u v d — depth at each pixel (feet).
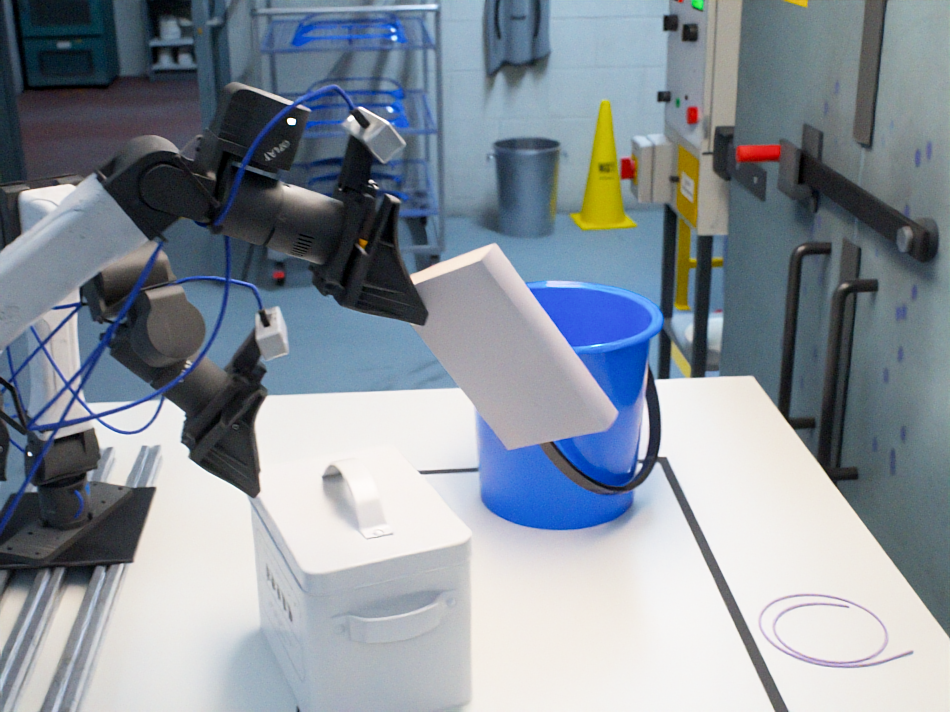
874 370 6.472
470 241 18.652
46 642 4.789
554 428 3.739
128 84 32.101
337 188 3.651
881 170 6.273
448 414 6.713
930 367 5.826
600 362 5.247
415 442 6.397
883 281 6.311
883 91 6.205
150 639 4.802
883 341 6.344
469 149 19.646
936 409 5.783
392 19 18.522
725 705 4.392
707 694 4.451
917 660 4.621
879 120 6.269
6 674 4.462
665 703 4.407
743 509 5.706
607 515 5.589
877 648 4.695
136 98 30.191
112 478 6.058
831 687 4.479
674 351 14.443
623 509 5.663
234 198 3.343
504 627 4.854
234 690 4.502
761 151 7.383
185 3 32.152
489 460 5.597
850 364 6.790
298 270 17.433
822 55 6.990
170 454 6.297
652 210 20.166
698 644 4.734
